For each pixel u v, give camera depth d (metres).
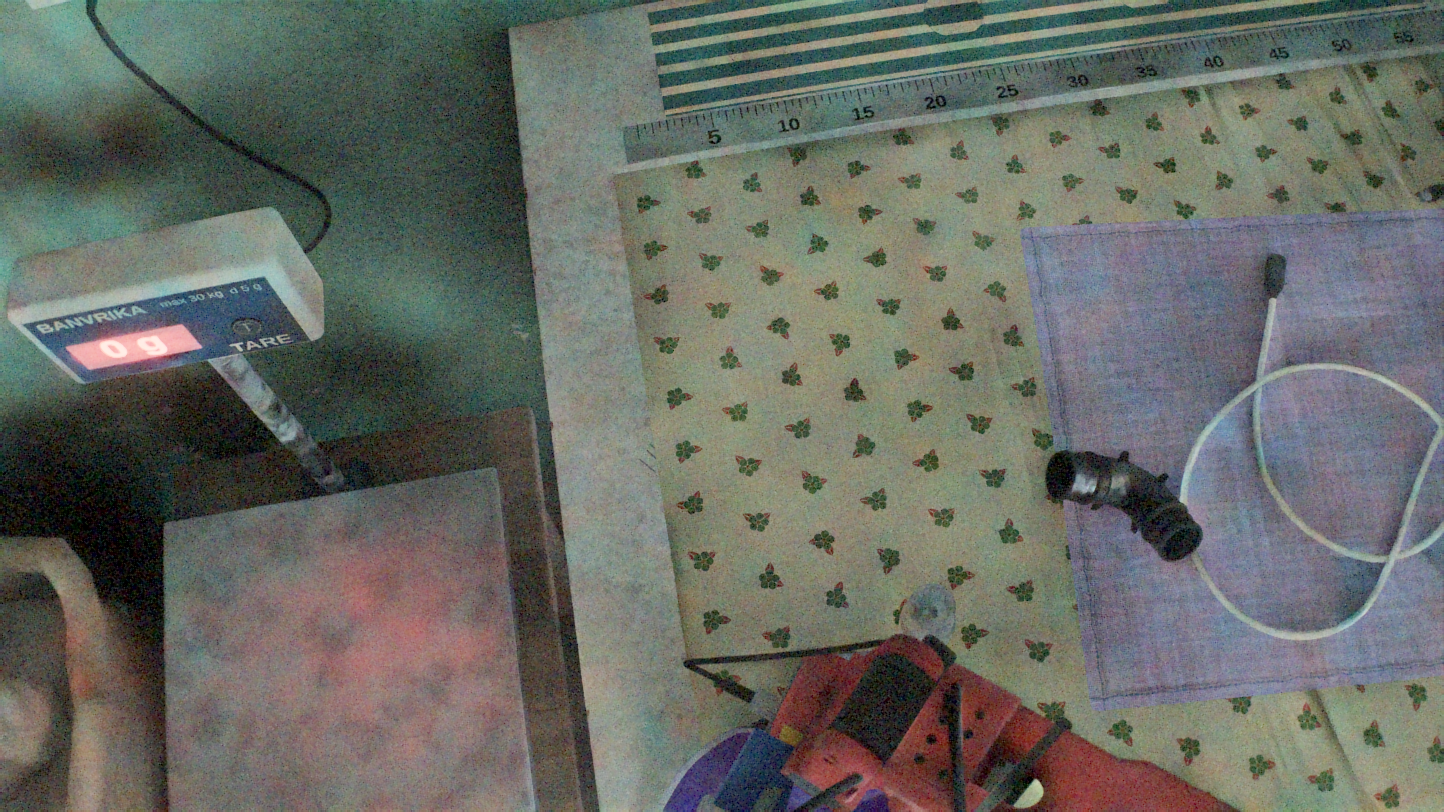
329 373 1.358
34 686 1.123
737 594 0.756
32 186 0.998
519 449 1.249
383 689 1.082
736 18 0.927
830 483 0.781
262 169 1.037
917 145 0.876
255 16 0.884
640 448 0.797
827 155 0.876
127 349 0.868
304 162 1.040
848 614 0.748
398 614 1.109
